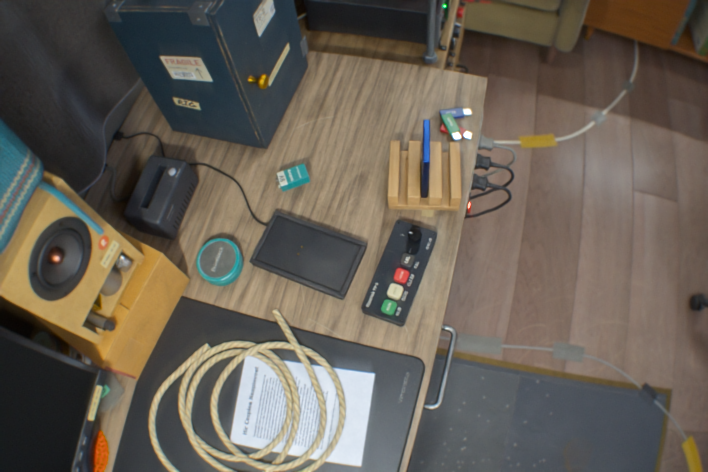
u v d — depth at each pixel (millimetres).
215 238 754
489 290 1455
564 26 1521
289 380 649
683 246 1457
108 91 755
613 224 1509
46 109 574
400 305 674
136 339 635
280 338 682
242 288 719
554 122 1681
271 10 669
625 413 1267
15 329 679
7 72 482
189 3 547
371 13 911
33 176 409
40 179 422
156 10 549
